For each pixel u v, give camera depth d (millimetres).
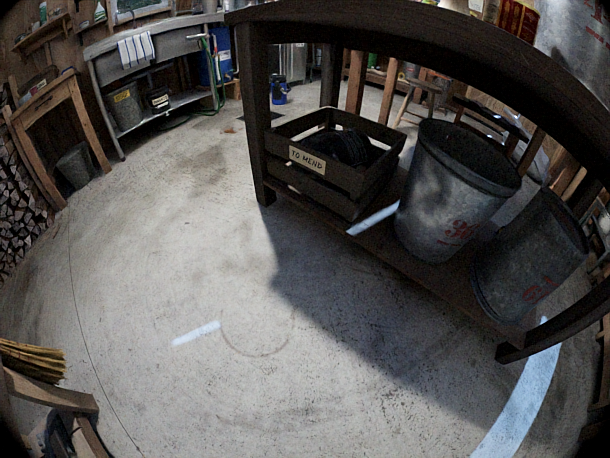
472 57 339
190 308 575
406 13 187
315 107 1726
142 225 787
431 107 1134
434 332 535
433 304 601
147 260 673
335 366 487
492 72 375
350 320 580
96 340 419
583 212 274
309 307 607
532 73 121
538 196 299
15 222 425
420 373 452
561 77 80
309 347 524
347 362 494
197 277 651
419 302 610
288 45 1786
